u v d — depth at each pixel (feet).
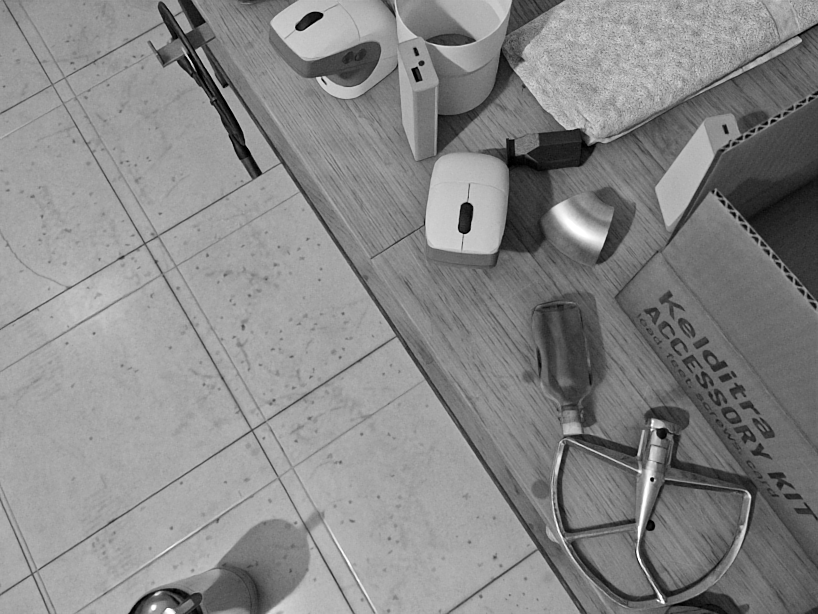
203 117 5.364
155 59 5.543
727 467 1.715
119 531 4.513
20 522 4.572
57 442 4.707
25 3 5.780
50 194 5.255
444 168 1.728
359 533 4.408
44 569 4.477
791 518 1.608
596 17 1.982
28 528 4.557
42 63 5.600
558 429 1.766
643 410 1.767
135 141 5.340
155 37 5.603
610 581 1.659
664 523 1.688
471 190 1.667
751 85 2.008
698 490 1.704
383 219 1.966
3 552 4.525
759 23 1.946
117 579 4.429
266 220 5.080
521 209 1.946
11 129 5.441
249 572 4.387
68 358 4.873
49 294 5.021
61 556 4.493
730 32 1.940
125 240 5.106
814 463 1.389
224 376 4.761
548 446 1.756
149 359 4.832
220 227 5.087
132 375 4.807
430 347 1.851
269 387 4.717
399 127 2.047
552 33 1.975
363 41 1.877
